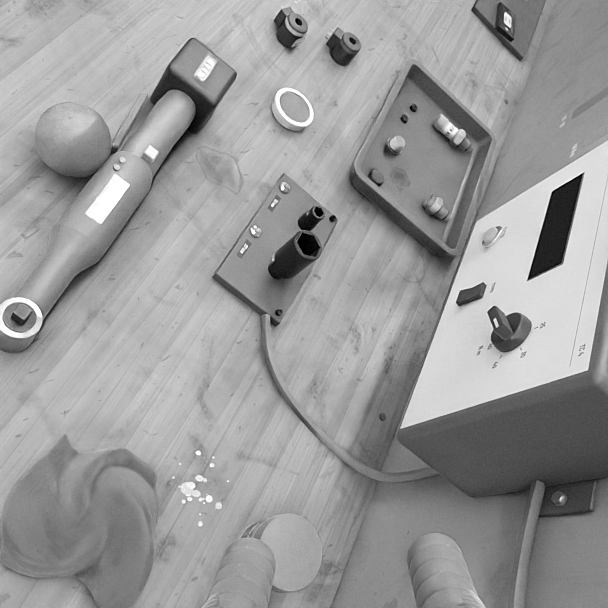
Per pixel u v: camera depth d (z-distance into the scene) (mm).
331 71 1014
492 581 540
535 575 508
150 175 711
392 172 1005
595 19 1232
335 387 811
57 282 620
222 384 728
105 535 580
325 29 1042
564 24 1372
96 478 600
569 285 521
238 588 144
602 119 931
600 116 943
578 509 509
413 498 709
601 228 536
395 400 857
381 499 760
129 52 815
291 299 803
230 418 719
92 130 663
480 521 599
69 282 639
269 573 157
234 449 709
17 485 573
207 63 775
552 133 1047
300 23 960
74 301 669
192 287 749
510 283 602
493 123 1216
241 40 930
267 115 907
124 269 711
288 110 912
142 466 638
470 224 1073
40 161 701
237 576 149
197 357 723
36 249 666
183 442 681
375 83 1064
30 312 576
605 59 1066
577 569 480
